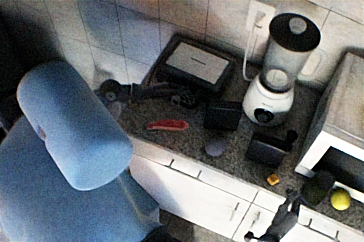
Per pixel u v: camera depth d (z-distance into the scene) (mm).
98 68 1736
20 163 633
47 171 635
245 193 1290
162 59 1155
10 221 615
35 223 604
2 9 1544
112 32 1444
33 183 623
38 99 491
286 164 1184
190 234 1971
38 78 495
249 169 1164
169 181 1477
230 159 1168
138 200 723
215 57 1175
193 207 1650
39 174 630
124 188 671
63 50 1694
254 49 1250
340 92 969
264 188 1150
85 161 475
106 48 1562
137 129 1168
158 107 1202
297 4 1007
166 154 1255
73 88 501
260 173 1164
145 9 1257
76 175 488
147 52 1489
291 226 972
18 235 615
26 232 606
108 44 1530
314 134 1034
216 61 1170
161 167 1378
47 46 1709
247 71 1289
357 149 926
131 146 528
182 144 1167
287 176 1171
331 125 931
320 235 1354
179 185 1473
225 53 1306
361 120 947
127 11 1298
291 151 1189
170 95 1012
